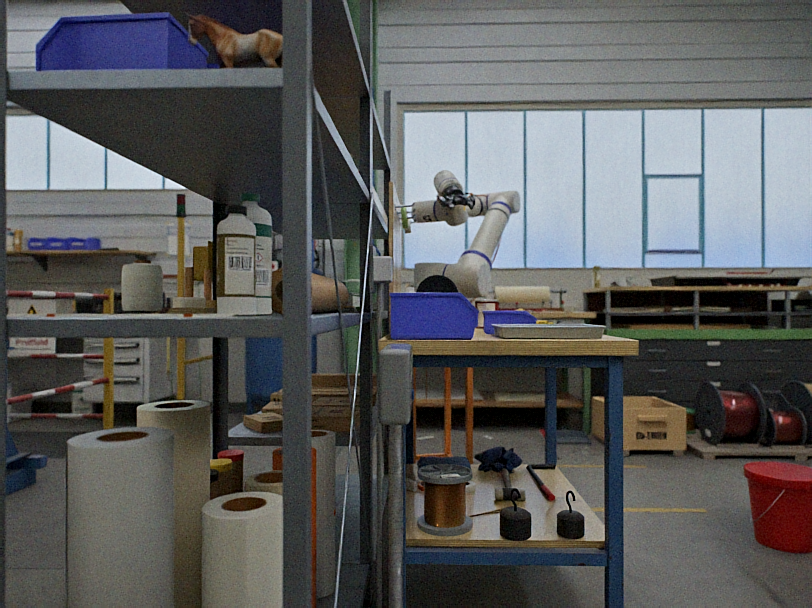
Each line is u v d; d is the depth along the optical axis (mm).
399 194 5233
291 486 886
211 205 5236
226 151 1260
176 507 1235
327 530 1665
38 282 5251
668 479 3204
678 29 5146
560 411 5141
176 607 1234
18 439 4177
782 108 5163
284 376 887
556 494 2002
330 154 1286
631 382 4385
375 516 2300
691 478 3222
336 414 2017
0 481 898
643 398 4191
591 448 3911
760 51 5108
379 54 5201
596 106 5188
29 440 4142
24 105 973
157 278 1168
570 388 5139
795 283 4532
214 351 1873
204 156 1302
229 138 1164
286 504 886
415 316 1561
